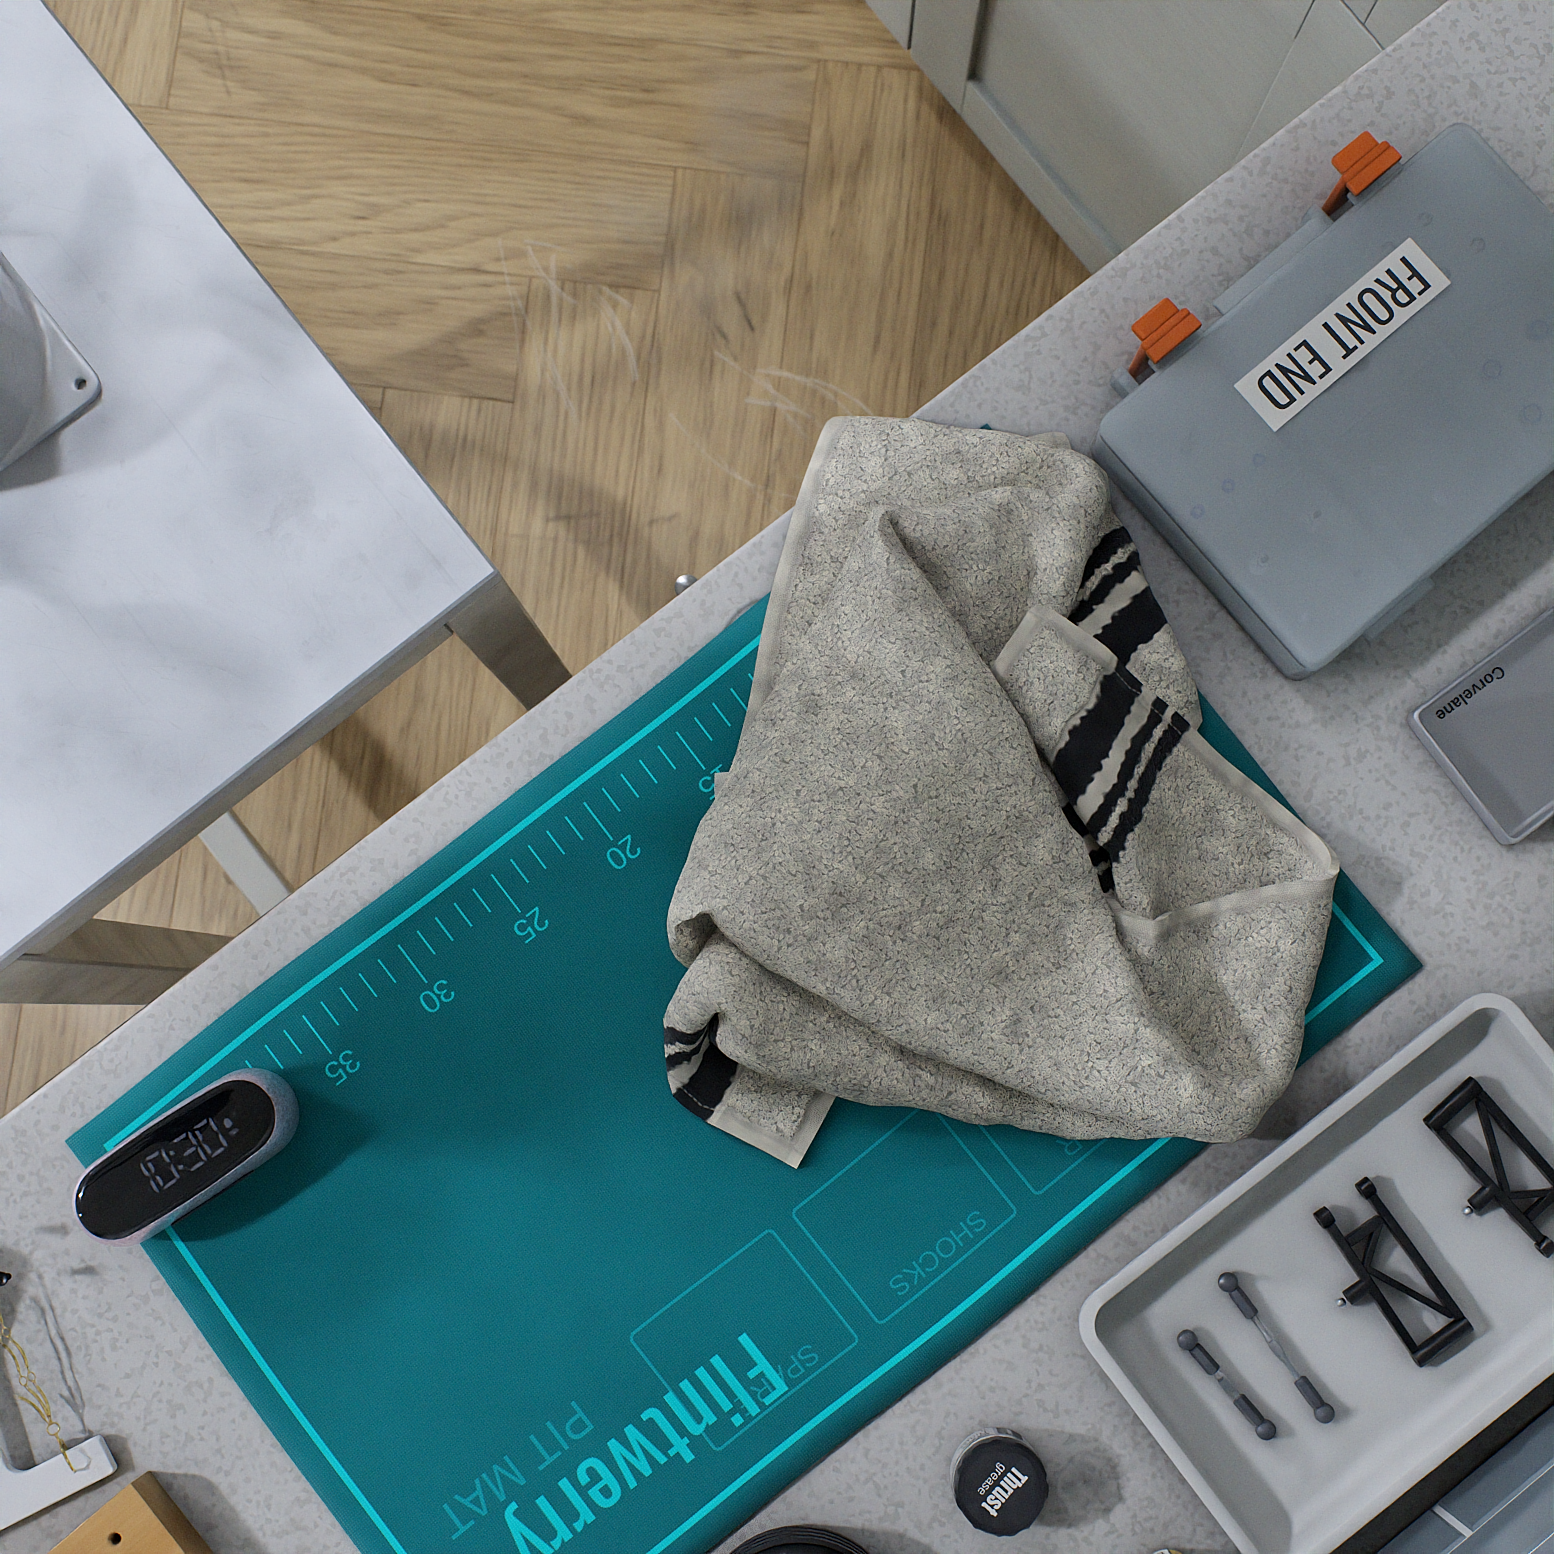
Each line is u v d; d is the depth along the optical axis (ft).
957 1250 2.856
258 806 5.905
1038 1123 2.836
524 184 6.119
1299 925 2.830
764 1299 2.849
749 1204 2.864
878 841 2.736
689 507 6.005
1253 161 3.046
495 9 6.182
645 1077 2.884
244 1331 2.845
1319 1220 2.832
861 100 6.148
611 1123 2.877
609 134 6.136
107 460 2.965
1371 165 2.885
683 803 2.928
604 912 2.911
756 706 2.927
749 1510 2.816
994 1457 2.745
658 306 6.075
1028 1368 2.846
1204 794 2.911
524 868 2.918
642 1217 2.862
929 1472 2.830
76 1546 2.744
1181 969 2.842
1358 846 2.929
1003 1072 2.755
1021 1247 2.856
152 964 3.543
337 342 6.064
